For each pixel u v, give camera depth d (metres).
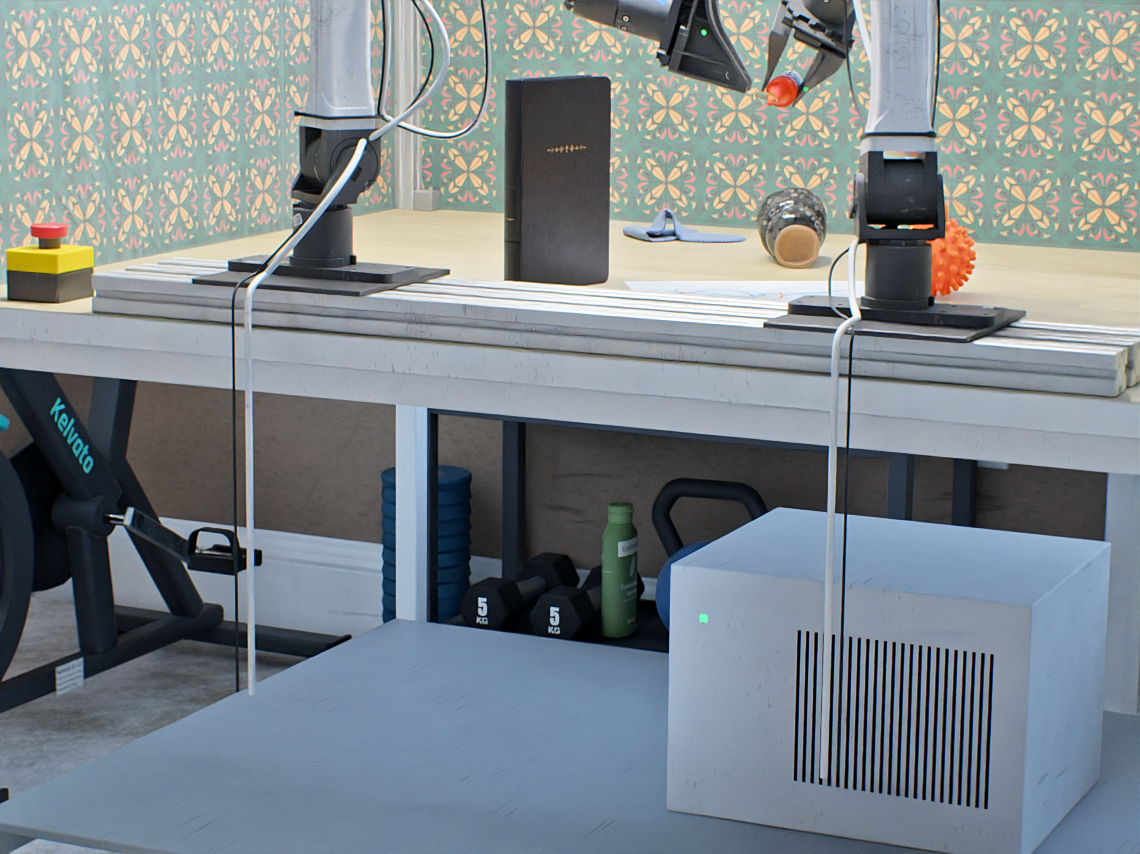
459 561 4.527
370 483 4.737
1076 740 3.189
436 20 2.818
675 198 3.781
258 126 3.579
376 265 2.870
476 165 3.899
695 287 3.153
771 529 3.306
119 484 4.345
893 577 3.075
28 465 4.256
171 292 2.863
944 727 3.019
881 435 2.562
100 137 3.260
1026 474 4.226
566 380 2.677
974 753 3.010
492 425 4.616
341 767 3.323
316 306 2.795
